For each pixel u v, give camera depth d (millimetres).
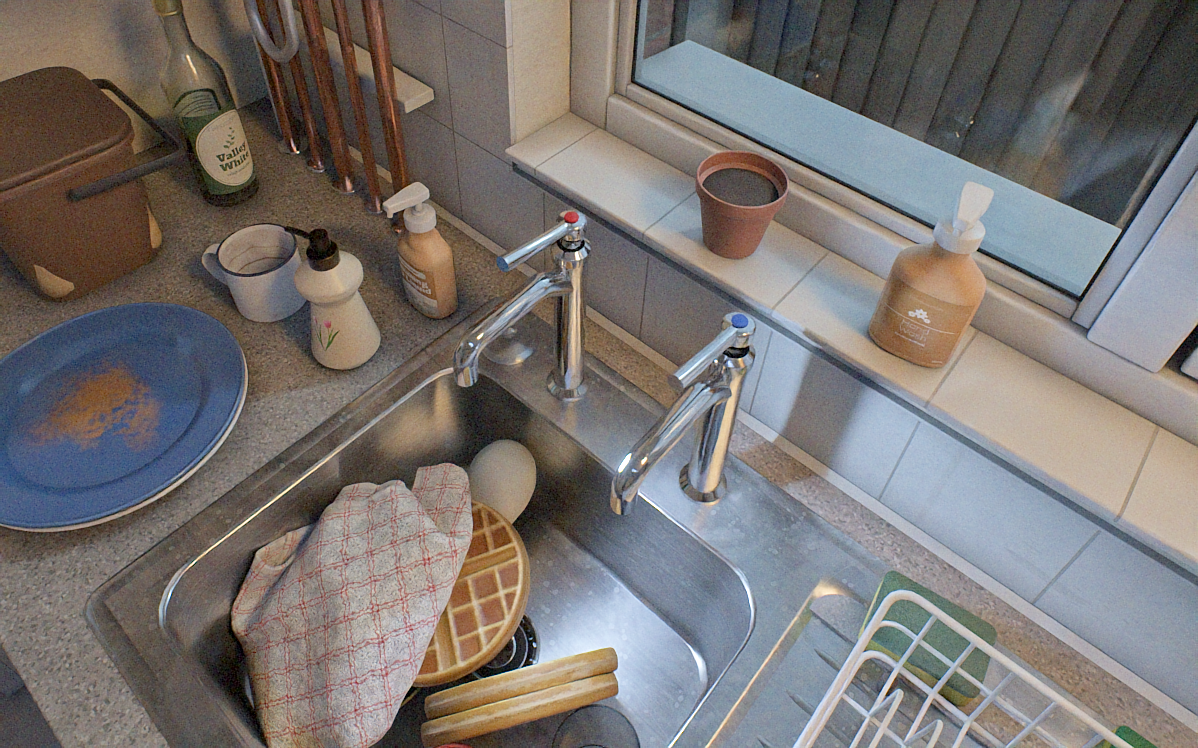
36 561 729
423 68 951
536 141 912
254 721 785
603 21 850
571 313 789
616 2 836
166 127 1180
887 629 680
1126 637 672
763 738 649
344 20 907
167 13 919
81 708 644
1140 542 625
